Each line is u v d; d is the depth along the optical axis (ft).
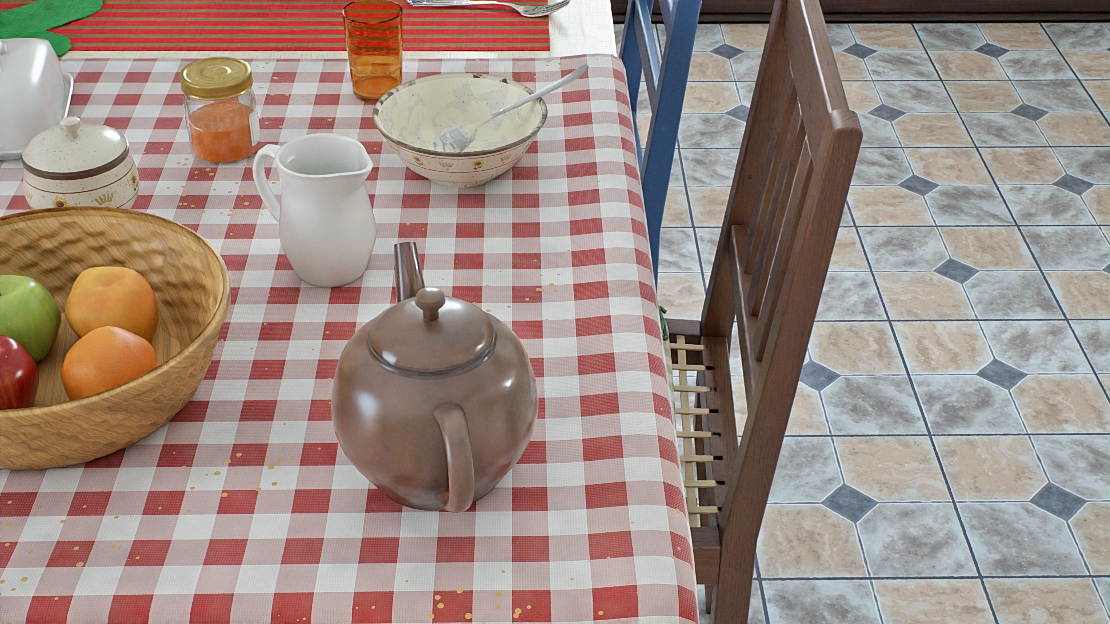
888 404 7.625
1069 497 7.065
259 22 5.460
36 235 3.871
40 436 3.278
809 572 6.641
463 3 5.570
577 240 4.250
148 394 3.353
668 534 3.259
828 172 3.878
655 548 3.212
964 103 10.371
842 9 11.448
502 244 4.243
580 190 4.475
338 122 4.833
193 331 3.786
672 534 3.263
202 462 3.463
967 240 8.916
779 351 4.212
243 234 4.273
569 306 3.986
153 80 5.060
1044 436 7.430
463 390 3.134
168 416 3.524
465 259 4.177
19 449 3.292
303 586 3.111
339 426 3.240
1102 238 8.948
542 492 3.388
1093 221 9.106
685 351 5.635
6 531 3.268
